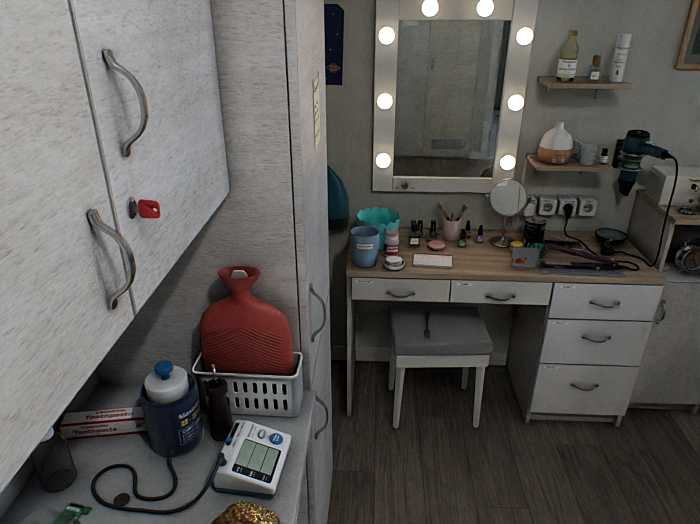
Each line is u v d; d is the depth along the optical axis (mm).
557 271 2094
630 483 2130
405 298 2146
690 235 2423
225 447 1037
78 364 530
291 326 1197
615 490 2100
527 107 2231
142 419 1136
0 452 421
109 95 577
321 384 1541
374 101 2218
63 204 498
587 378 2272
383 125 2260
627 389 2286
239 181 1052
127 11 613
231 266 1104
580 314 2136
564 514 2004
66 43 496
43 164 466
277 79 962
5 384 425
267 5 909
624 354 2209
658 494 2084
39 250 464
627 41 1941
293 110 987
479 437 2350
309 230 1180
